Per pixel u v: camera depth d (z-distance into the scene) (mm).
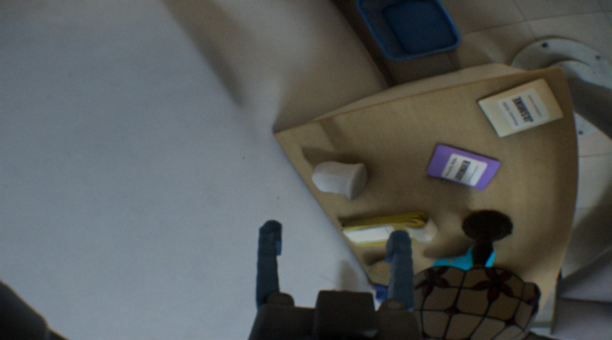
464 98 298
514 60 725
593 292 626
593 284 636
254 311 434
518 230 364
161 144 374
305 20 718
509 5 595
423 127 358
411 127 368
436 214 444
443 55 910
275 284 172
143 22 340
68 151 262
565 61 548
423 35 888
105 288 260
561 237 317
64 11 214
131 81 337
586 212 894
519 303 176
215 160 444
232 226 447
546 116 236
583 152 782
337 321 109
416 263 562
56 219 236
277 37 608
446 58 913
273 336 111
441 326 192
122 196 317
